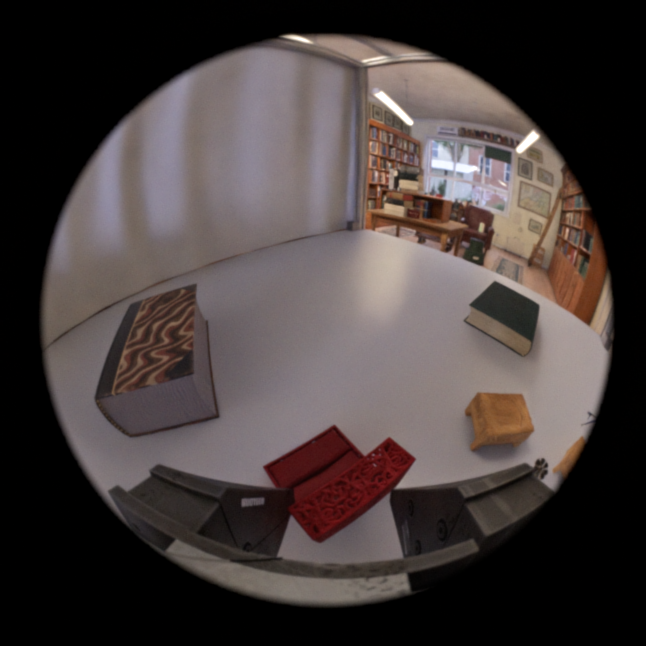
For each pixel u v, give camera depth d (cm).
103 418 17.5
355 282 47.9
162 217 44.0
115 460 13.6
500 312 32.3
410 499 7.0
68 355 24.9
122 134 22.4
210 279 50.5
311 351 30.5
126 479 12.4
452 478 15.4
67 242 24.6
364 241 75.4
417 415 21.9
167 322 23.0
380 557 10.2
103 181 26.5
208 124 38.3
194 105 31.6
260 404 23.2
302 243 72.6
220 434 19.7
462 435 19.1
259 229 65.8
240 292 44.4
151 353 18.5
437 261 61.9
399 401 23.6
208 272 54.3
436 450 18.2
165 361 17.8
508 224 438.3
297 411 22.7
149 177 36.3
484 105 218.8
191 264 55.4
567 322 36.0
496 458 15.9
